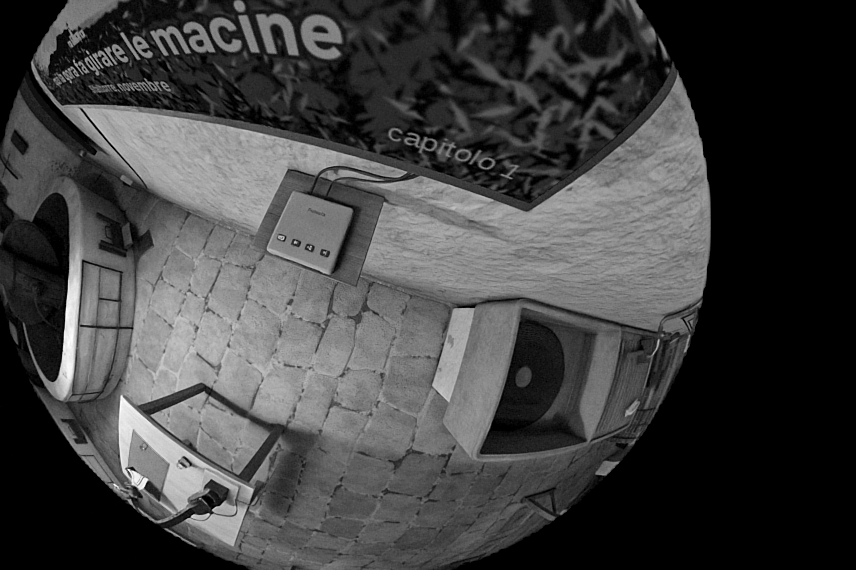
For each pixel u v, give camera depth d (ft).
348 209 1.248
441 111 0.427
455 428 2.405
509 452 1.790
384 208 1.551
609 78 0.199
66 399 2.030
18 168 2.886
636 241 0.744
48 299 3.275
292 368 4.491
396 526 2.862
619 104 0.219
